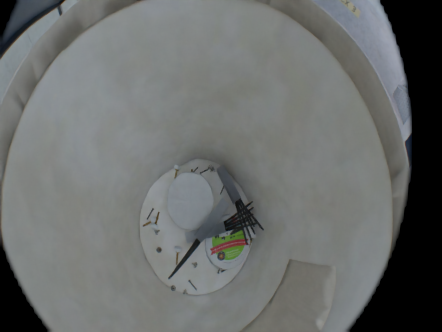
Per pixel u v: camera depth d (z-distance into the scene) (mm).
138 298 150
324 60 75
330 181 103
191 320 149
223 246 297
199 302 223
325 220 102
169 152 354
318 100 102
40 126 56
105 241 168
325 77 82
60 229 72
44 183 62
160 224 350
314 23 64
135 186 314
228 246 296
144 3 87
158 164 364
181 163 430
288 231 188
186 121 279
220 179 416
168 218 359
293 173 182
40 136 57
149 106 205
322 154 114
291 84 130
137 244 298
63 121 91
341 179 82
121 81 144
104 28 85
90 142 145
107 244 170
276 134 197
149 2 89
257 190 322
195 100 232
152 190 395
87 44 83
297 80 119
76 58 81
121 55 118
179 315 159
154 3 91
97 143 159
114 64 122
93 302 59
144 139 260
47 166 69
